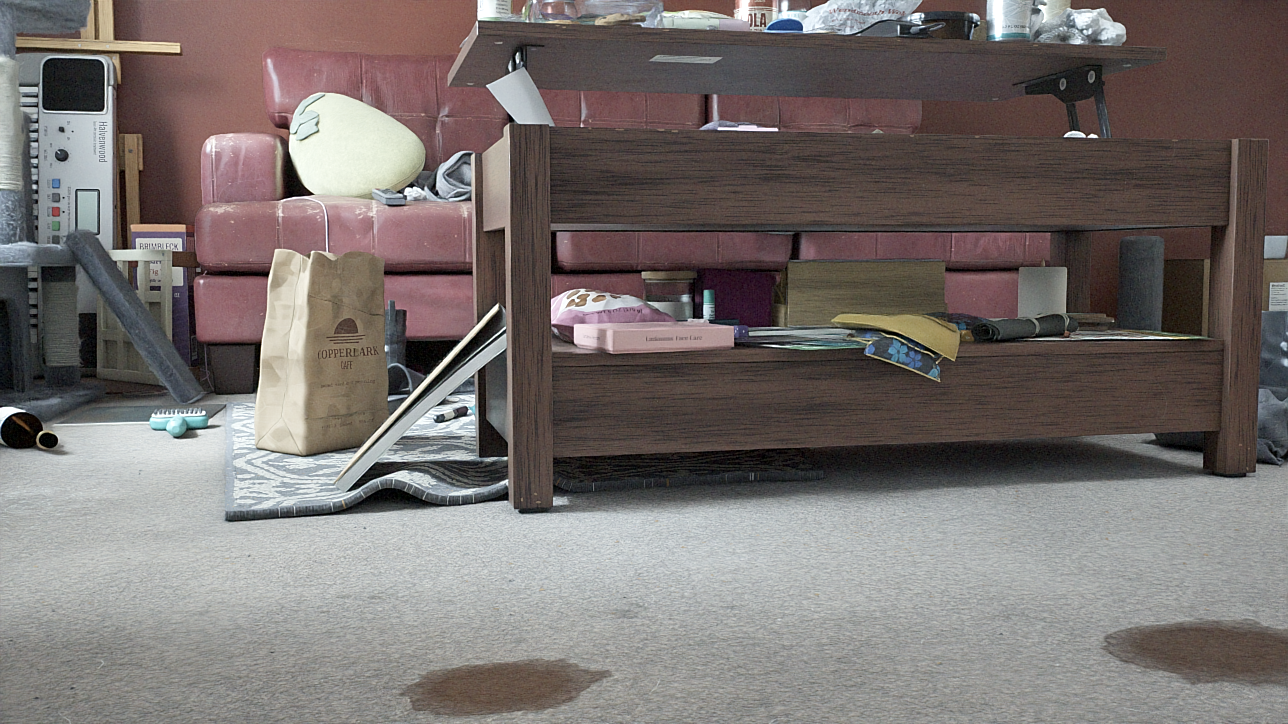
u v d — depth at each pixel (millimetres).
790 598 1104
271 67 3333
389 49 3713
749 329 1791
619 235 2963
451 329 2904
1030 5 1877
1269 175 4460
